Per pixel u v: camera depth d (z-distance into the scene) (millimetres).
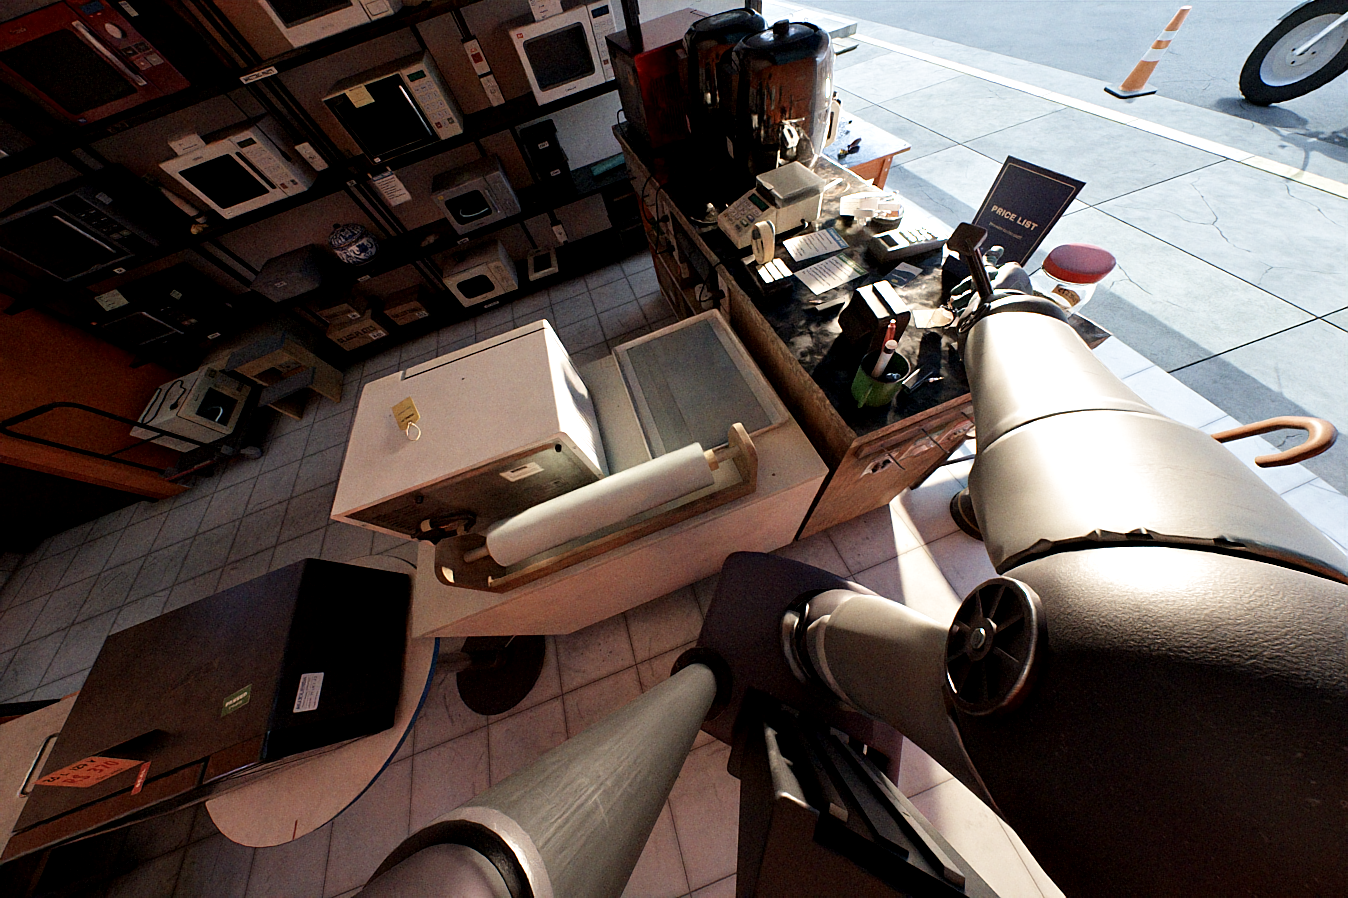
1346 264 1673
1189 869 56
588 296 2647
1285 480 1276
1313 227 1816
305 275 2231
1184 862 56
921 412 635
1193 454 109
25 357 1893
